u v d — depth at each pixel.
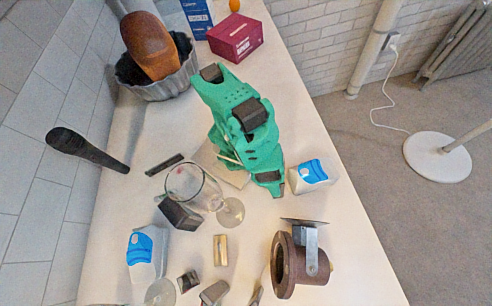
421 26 1.219
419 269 0.990
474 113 1.336
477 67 1.336
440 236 1.041
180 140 0.507
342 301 0.301
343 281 0.313
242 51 0.593
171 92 0.535
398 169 1.246
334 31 1.140
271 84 0.548
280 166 0.241
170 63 0.454
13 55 0.358
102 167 0.508
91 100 0.525
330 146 0.429
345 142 1.397
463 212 1.074
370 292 0.300
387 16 1.001
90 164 0.474
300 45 1.181
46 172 0.369
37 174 0.353
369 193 1.207
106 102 0.581
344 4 1.013
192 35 0.741
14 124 0.335
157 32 0.423
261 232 0.369
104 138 0.539
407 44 1.328
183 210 0.328
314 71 1.389
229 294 0.330
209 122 0.520
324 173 0.349
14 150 0.326
